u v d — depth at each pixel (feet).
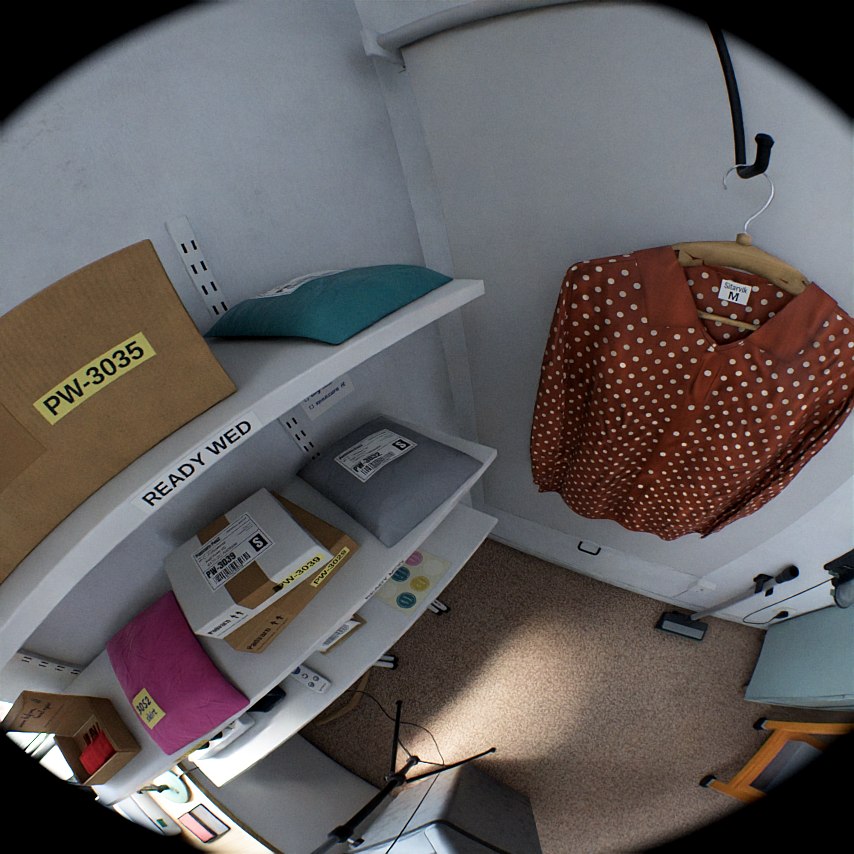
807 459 0.806
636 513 1.823
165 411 0.456
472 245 1.498
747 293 0.700
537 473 2.065
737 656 2.135
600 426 1.502
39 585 0.217
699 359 0.968
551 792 1.301
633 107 0.520
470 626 3.697
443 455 1.452
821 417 0.721
